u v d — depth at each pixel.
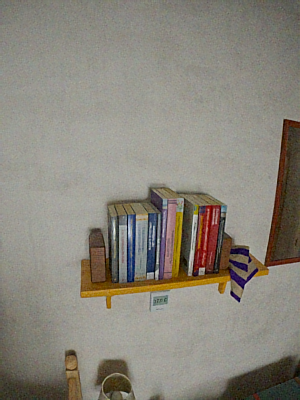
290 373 1.352
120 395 0.902
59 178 0.754
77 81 0.661
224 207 0.676
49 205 0.778
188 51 0.660
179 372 1.123
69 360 0.930
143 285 0.706
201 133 0.759
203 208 0.668
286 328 1.169
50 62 0.629
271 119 0.762
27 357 0.975
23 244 0.810
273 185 0.856
